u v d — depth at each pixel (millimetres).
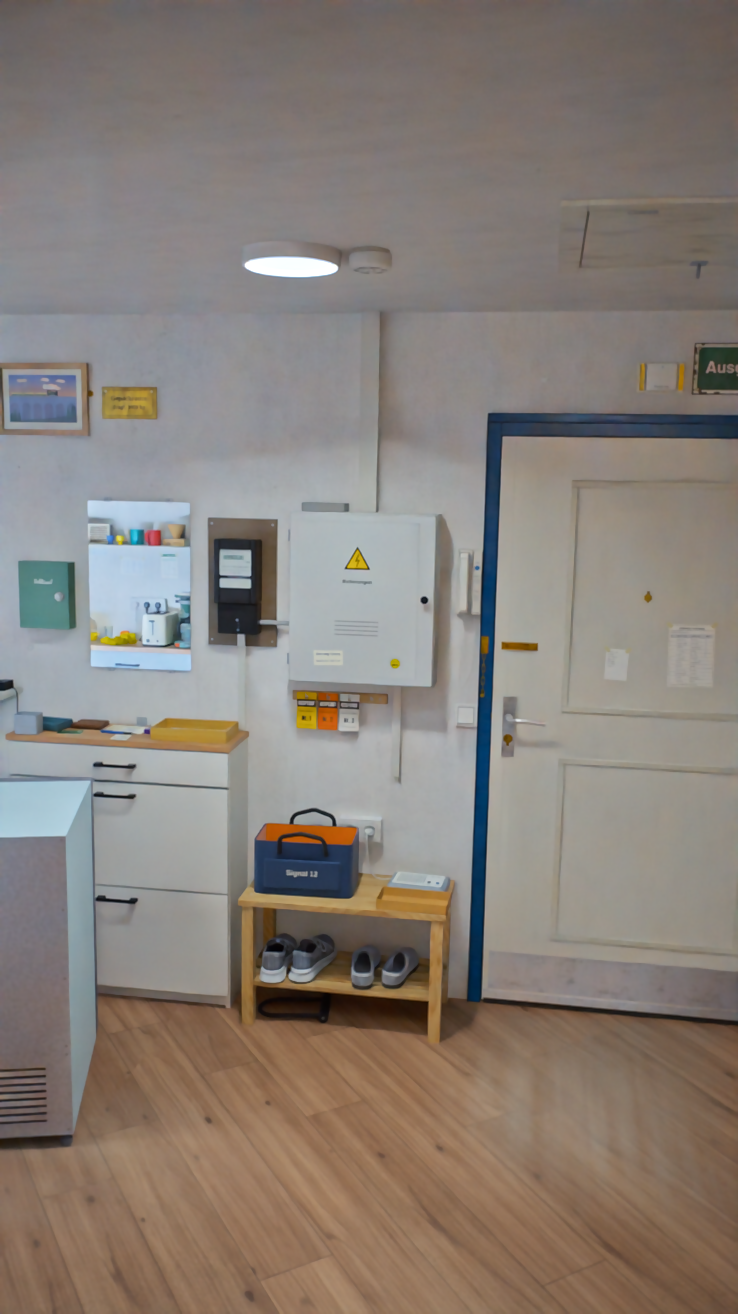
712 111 1653
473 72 1516
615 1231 2716
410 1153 3018
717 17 1326
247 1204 2791
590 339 3526
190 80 1566
